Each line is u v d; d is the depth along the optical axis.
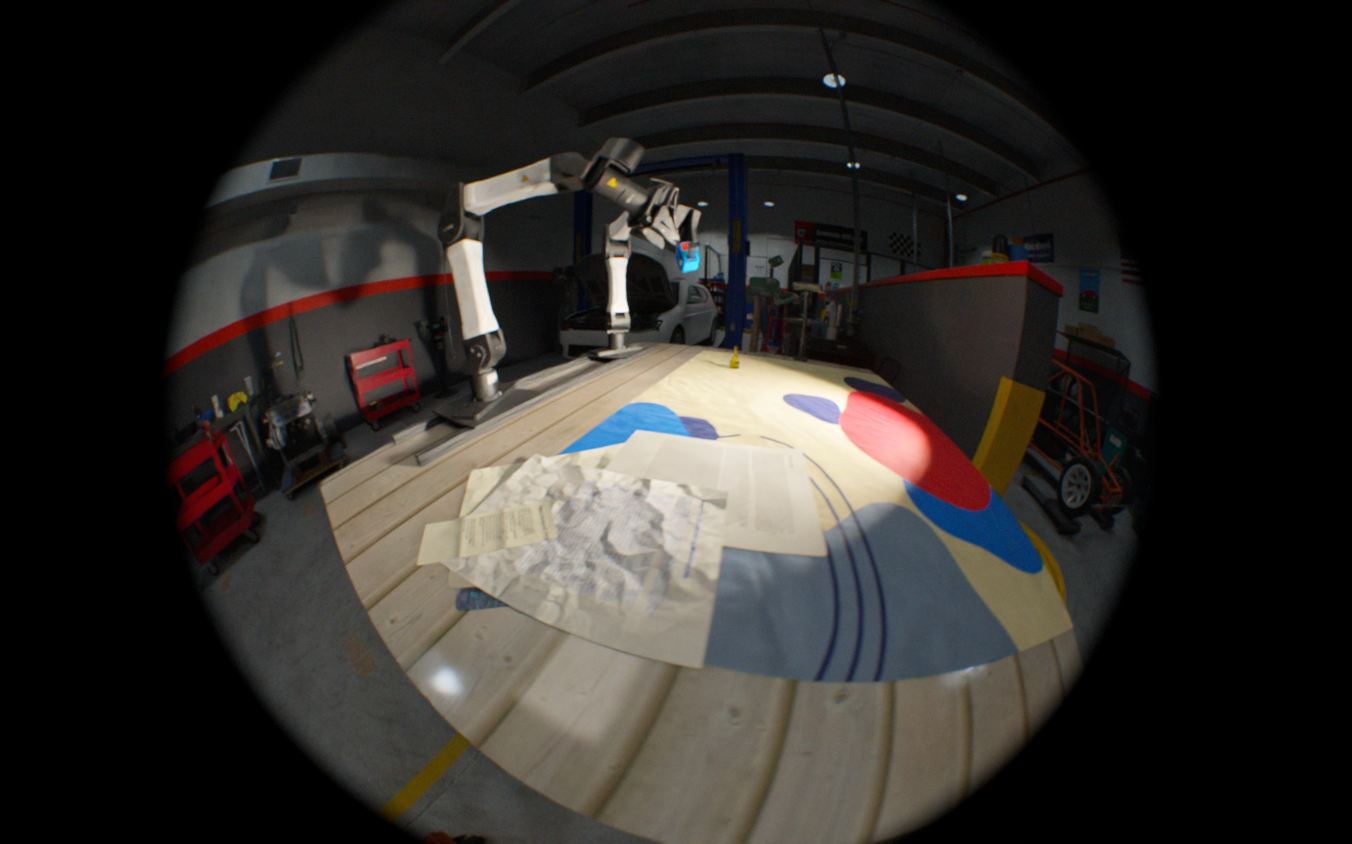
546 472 0.358
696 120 4.349
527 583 0.198
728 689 0.122
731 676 0.131
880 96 1.719
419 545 0.210
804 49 1.397
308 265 1.066
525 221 3.932
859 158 4.345
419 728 0.230
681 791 0.052
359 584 0.135
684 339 4.235
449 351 3.309
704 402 0.614
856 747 0.053
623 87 3.067
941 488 0.285
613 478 0.353
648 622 0.176
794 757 0.063
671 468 0.377
